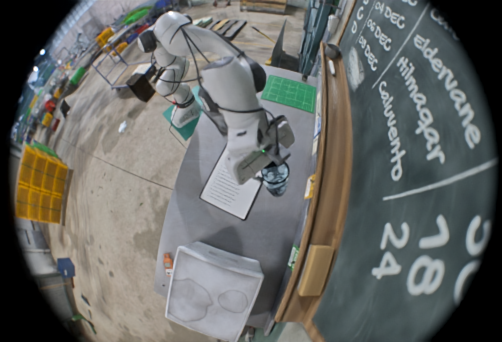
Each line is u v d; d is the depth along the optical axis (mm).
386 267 142
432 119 104
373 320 102
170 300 395
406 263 108
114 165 1642
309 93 839
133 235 1423
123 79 1851
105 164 1646
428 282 58
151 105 1874
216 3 2960
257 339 567
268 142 372
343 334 133
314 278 276
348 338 116
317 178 365
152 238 1429
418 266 86
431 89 94
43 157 817
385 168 217
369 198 250
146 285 1262
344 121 418
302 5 2930
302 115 798
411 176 148
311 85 861
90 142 1753
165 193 1562
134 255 1357
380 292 126
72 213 1411
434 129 102
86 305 889
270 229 655
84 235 1342
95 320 807
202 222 659
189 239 638
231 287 423
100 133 1789
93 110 1957
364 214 252
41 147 1002
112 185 1570
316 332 194
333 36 638
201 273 434
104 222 1434
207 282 426
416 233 112
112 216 1465
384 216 192
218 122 752
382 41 190
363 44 286
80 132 1831
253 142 292
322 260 287
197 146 749
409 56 121
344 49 441
